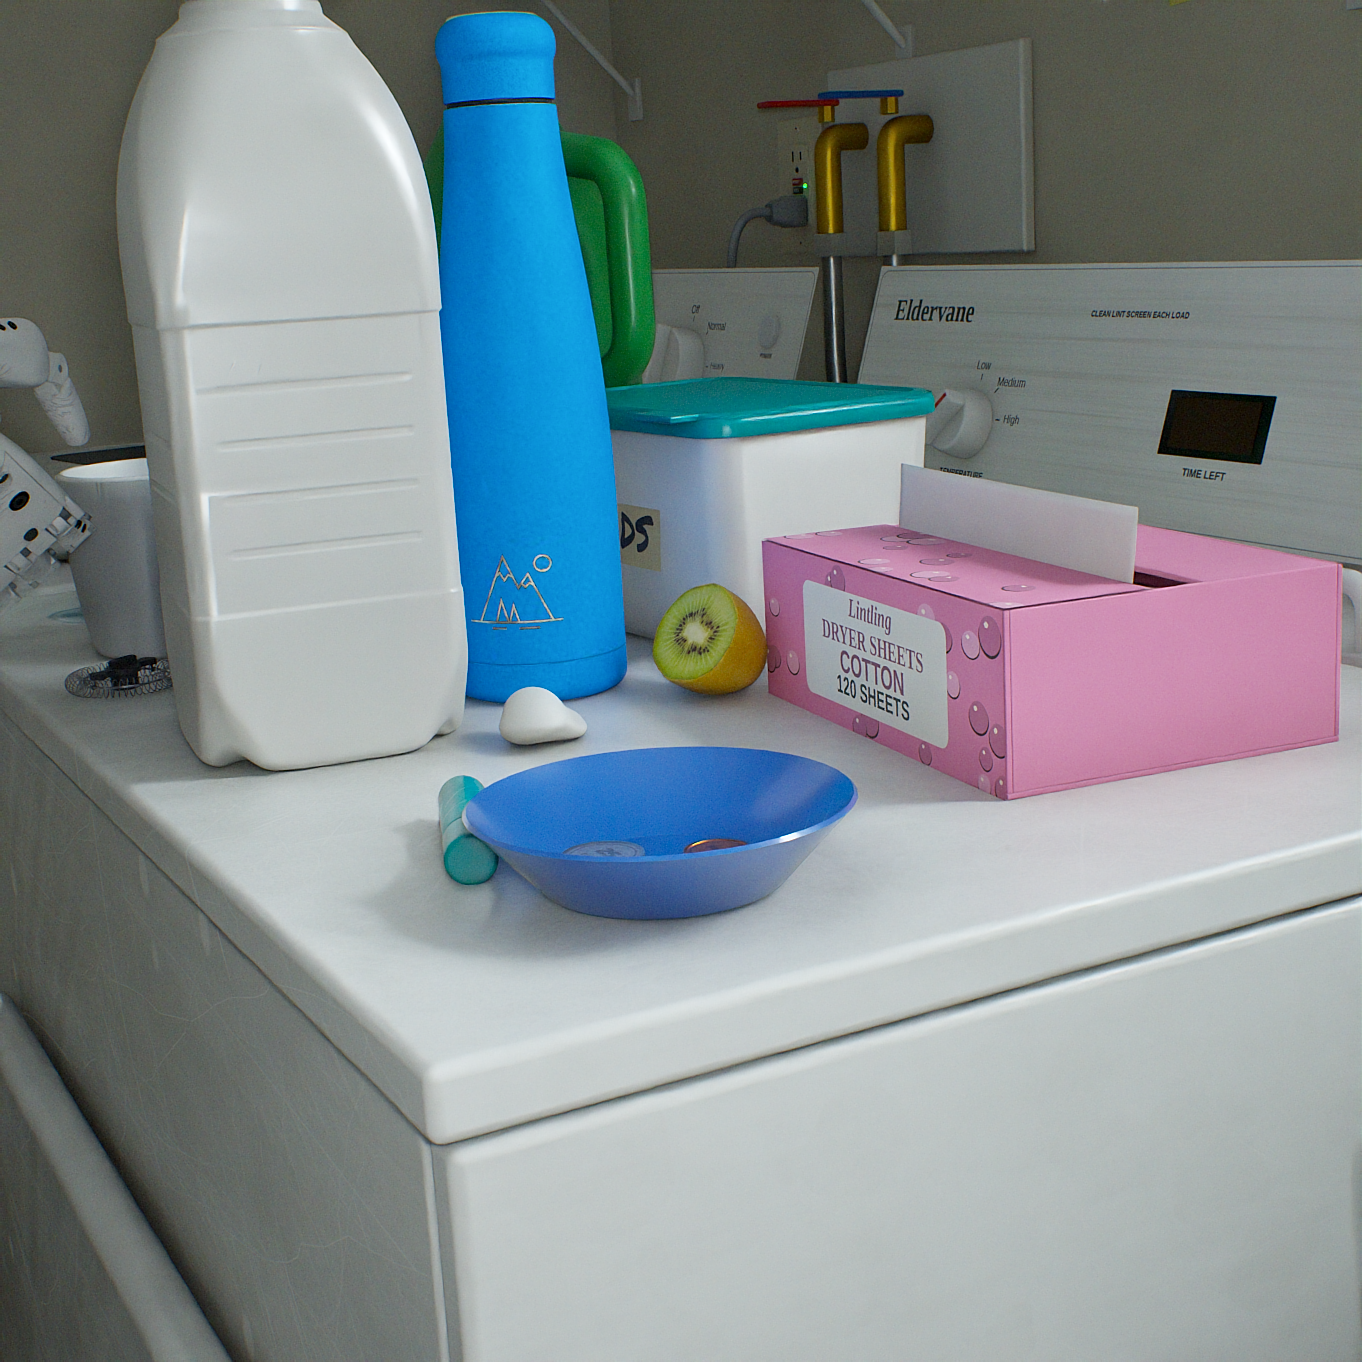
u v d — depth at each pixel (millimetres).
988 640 621
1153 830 587
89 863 796
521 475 764
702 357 1468
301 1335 604
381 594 704
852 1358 519
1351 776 630
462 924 540
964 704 640
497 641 780
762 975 492
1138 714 637
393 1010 483
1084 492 1086
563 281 762
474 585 779
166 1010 707
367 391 689
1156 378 1050
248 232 663
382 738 714
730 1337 499
